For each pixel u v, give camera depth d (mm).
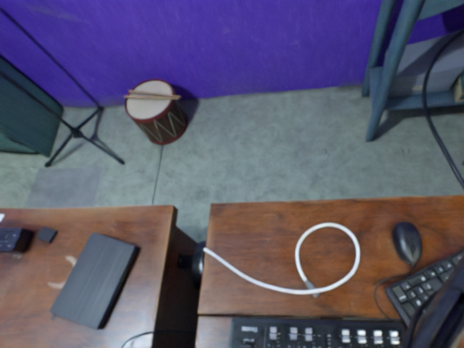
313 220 650
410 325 268
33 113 1773
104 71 1671
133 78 1697
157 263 666
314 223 647
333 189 1497
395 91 1361
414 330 273
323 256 620
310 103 1697
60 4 1436
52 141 1850
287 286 609
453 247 590
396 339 506
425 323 263
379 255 605
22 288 690
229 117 1744
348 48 1481
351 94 1680
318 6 1308
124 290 655
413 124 1560
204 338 597
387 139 1551
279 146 1628
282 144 1630
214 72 1641
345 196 1475
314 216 653
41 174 1789
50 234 724
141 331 619
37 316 662
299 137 1630
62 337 638
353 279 596
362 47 1475
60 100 1910
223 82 1707
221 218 683
